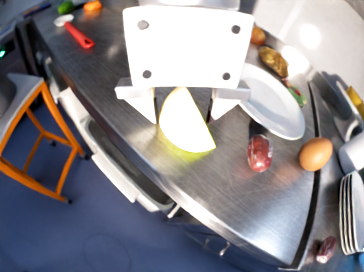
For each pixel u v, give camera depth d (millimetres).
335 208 139
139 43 70
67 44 197
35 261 351
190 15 59
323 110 327
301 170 162
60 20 253
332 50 319
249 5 440
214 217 110
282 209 125
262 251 98
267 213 120
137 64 80
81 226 674
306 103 293
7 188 526
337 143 253
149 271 633
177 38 69
